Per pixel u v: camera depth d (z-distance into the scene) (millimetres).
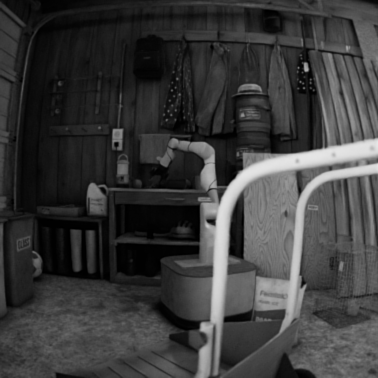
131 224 2594
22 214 1666
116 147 2541
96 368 1033
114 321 1525
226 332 1128
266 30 2553
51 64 2630
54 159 2622
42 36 2637
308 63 2470
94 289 2015
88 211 2362
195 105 2575
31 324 1346
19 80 2378
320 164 442
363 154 391
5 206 2280
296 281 832
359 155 396
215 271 568
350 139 2118
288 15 2544
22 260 1623
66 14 2366
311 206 2258
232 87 2564
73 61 2620
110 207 2200
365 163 2055
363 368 953
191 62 2578
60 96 2541
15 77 2303
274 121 2418
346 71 2317
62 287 1985
